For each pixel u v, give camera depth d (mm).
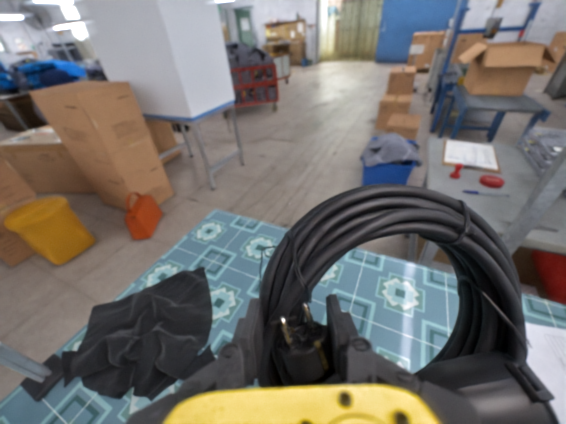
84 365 452
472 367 157
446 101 4463
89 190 2573
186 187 2557
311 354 139
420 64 6714
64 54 7969
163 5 1580
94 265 1748
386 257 637
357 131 3532
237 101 4371
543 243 720
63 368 455
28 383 441
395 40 8244
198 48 1909
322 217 178
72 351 482
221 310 546
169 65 1787
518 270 1234
